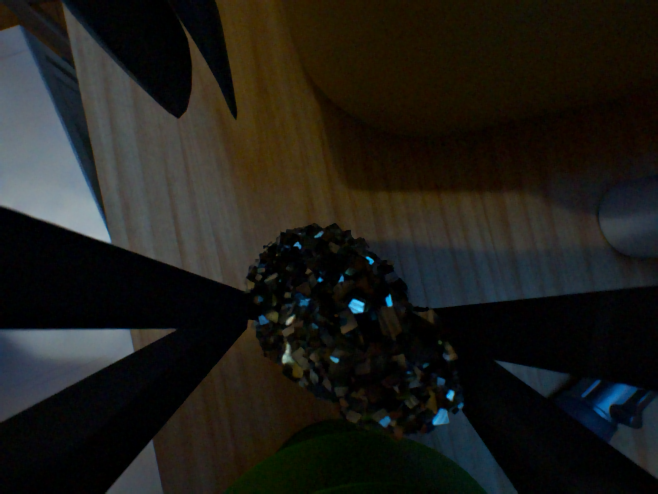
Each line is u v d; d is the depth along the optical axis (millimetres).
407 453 76
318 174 132
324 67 106
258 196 130
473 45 63
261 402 124
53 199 221
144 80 53
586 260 139
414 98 94
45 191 221
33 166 221
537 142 141
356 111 123
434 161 137
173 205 127
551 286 137
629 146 145
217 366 123
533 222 138
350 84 103
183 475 120
